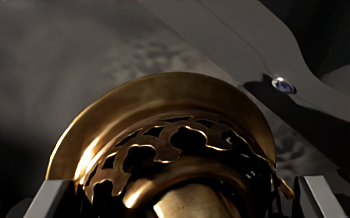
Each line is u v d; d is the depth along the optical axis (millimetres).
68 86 245
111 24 232
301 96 150
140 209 125
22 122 254
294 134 252
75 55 239
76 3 228
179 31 158
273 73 148
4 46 238
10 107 251
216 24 142
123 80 242
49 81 244
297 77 142
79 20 231
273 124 250
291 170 260
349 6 147
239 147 145
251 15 129
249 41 140
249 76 158
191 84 141
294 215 136
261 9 124
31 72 243
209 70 238
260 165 150
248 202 134
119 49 237
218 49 154
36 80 244
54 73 243
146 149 135
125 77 241
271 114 248
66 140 136
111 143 130
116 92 136
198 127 126
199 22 147
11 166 265
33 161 263
